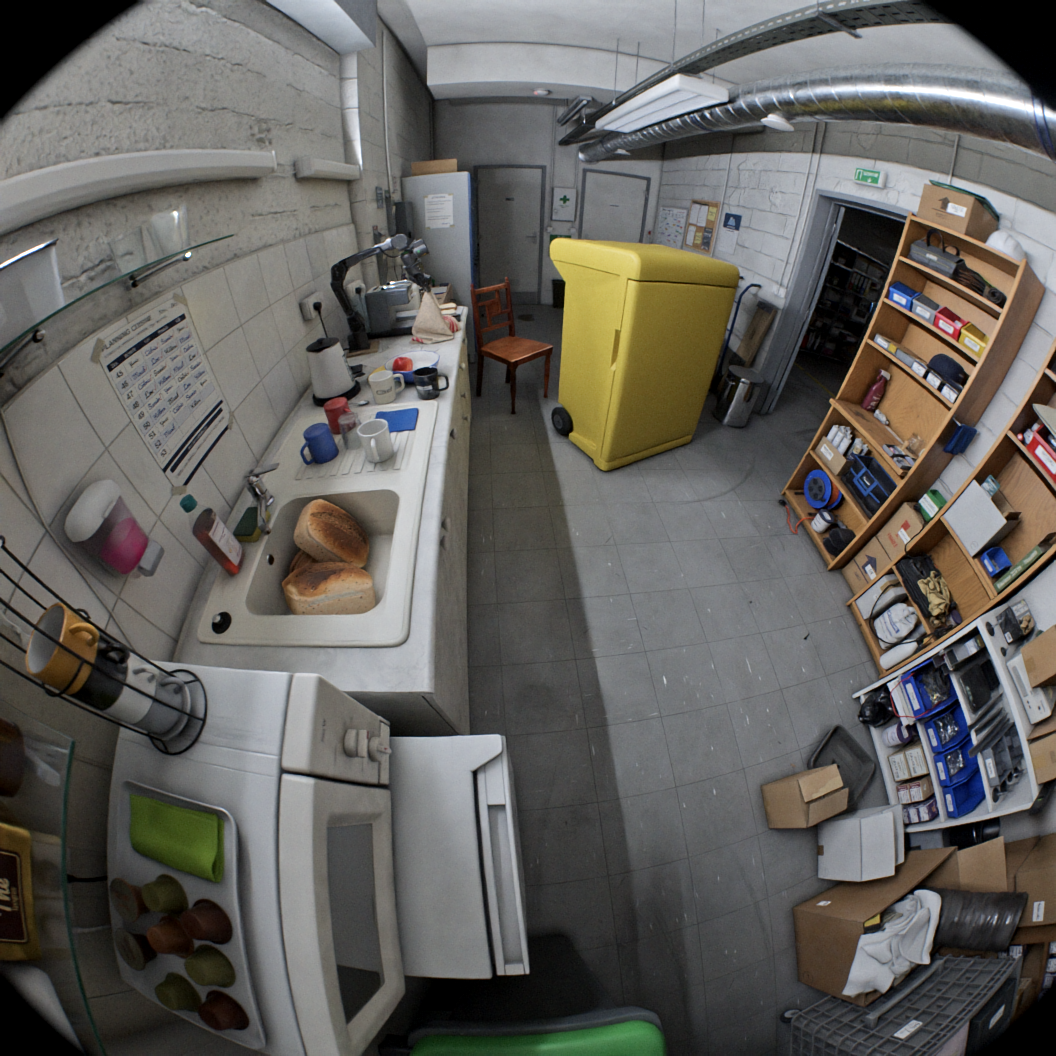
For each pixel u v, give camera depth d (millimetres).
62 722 201
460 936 357
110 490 361
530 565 1817
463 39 814
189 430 638
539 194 3337
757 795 1124
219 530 645
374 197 1417
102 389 362
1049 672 383
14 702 134
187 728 295
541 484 2180
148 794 228
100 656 192
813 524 1950
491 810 528
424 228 2169
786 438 2695
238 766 282
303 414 1139
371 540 1000
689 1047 408
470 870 434
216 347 684
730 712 1359
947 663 806
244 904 186
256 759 291
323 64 482
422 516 836
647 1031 224
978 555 906
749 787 1150
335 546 823
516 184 3205
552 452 2376
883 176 764
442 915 379
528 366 3207
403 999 452
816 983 446
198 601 664
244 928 167
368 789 414
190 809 234
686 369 1924
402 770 533
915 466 1163
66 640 155
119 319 354
